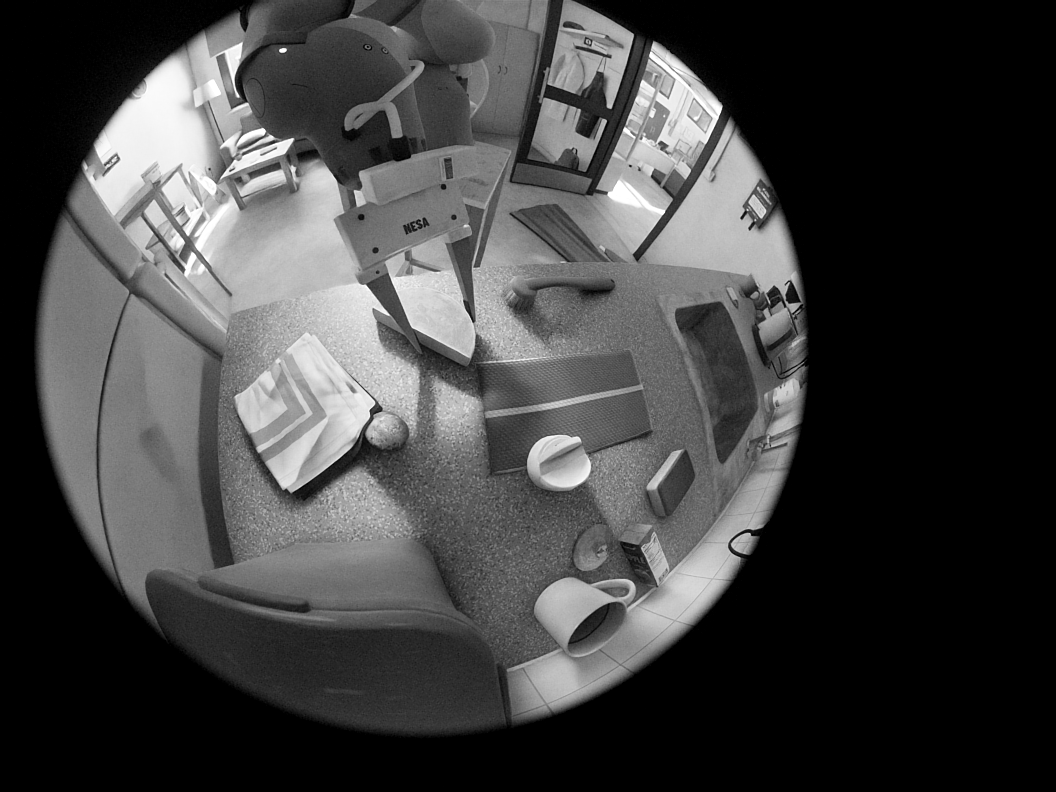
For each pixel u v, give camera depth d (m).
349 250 0.236
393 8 0.149
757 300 0.421
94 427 0.095
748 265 0.606
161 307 0.235
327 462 0.263
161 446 0.196
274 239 1.707
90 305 0.103
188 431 0.258
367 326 0.343
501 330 0.343
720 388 0.449
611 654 0.084
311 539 0.228
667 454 0.260
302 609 0.062
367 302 0.359
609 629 0.103
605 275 0.400
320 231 1.721
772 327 0.268
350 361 0.321
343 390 0.297
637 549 0.176
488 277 0.382
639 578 0.173
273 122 0.133
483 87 2.075
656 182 2.972
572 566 0.209
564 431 0.283
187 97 1.069
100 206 0.086
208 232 1.838
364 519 0.243
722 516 0.176
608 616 0.121
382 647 0.054
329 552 0.185
